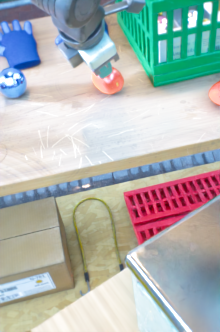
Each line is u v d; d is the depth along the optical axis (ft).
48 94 2.613
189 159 5.871
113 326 1.754
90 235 4.504
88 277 4.114
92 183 5.756
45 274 3.758
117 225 4.563
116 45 2.961
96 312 1.805
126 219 4.609
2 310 3.987
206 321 0.948
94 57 1.948
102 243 4.415
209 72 2.562
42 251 3.762
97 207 4.772
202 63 2.498
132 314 1.783
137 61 2.782
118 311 1.799
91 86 2.628
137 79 2.632
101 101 2.504
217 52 2.468
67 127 2.361
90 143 2.244
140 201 4.536
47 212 4.082
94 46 1.947
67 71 2.782
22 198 5.696
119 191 4.911
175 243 1.104
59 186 5.737
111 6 1.901
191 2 2.191
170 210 4.339
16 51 2.920
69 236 4.523
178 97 2.455
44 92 2.633
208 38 2.501
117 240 4.423
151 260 1.075
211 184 4.539
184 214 4.390
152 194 4.630
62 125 2.379
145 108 2.413
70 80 2.701
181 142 2.178
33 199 5.695
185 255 1.075
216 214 1.158
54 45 3.052
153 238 1.127
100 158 2.154
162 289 1.015
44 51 3.004
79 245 4.427
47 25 3.294
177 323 0.966
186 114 2.336
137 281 1.139
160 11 2.185
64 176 2.138
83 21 1.696
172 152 2.180
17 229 3.968
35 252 3.762
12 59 2.859
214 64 2.526
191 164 5.853
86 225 4.605
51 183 2.156
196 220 1.150
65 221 4.675
